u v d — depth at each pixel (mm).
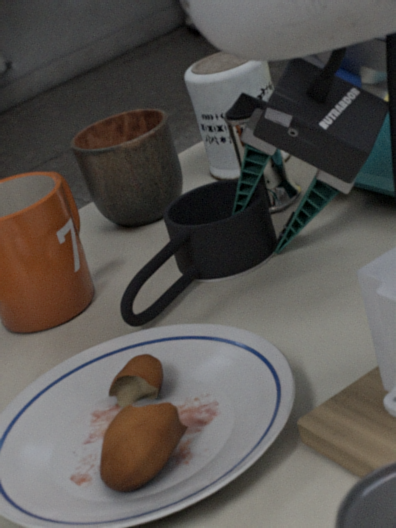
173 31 4520
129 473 558
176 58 4131
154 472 563
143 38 4460
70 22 4250
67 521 547
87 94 4028
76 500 576
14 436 635
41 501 577
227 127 838
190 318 733
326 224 804
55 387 670
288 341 672
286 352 662
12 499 577
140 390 641
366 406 562
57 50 4240
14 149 3670
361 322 669
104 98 3918
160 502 548
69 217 768
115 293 799
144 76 4030
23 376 726
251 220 756
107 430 584
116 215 883
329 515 521
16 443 630
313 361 645
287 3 400
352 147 602
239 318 715
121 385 646
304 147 618
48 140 3654
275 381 607
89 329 760
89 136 913
